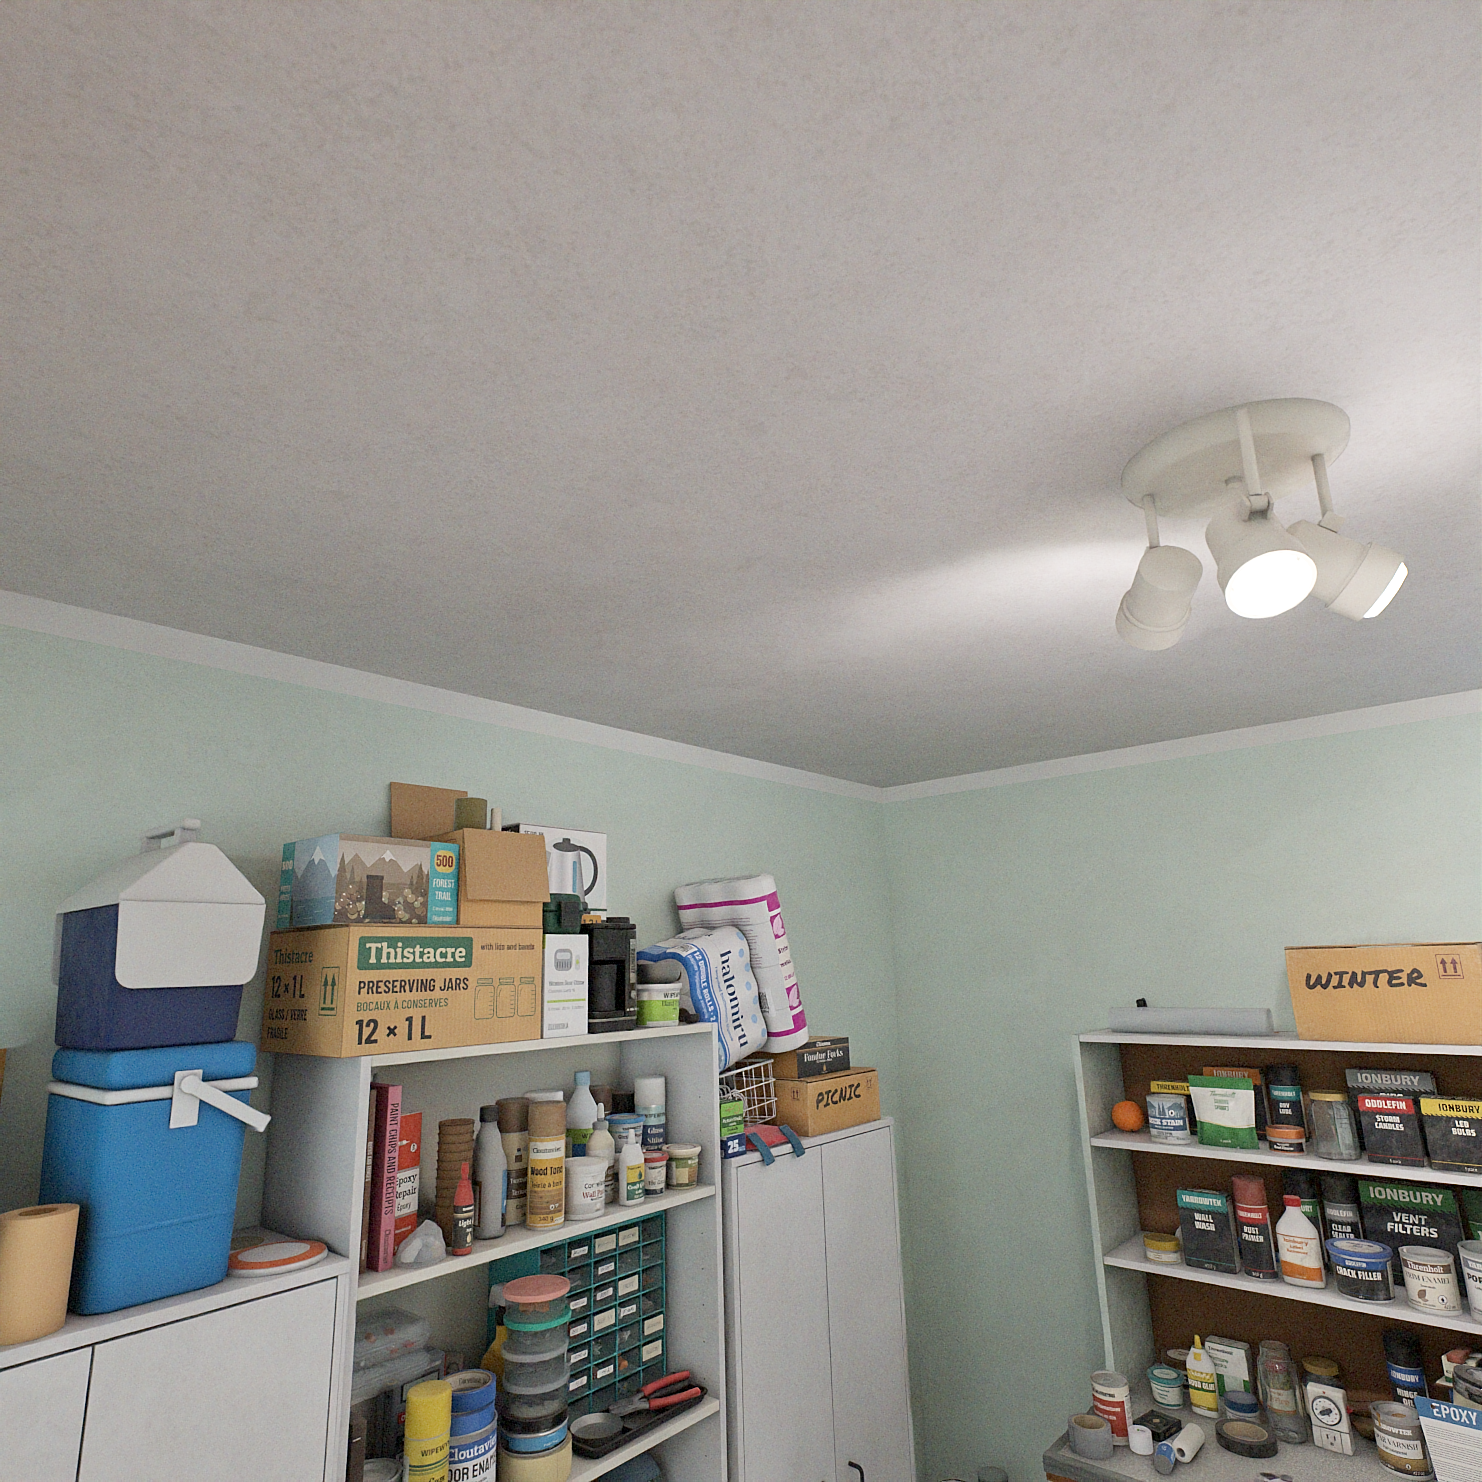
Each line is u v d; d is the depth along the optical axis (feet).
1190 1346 7.512
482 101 2.060
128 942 3.858
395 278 2.572
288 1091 4.905
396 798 5.835
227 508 3.798
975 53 1.983
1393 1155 6.272
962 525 4.120
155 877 3.988
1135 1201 7.893
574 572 4.494
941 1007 9.446
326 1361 4.089
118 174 2.224
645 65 1.988
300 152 2.175
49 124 2.093
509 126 2.121
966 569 4.585
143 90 2.018
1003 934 9.130
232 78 1.995
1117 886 8.485
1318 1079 7.215
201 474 3.539
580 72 1.999
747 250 2.504
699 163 2.231
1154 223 2.455
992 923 9.222
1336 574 3.262
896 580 4.694
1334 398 3.256
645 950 6.767
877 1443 6.793
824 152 2.211
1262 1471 6.029
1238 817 7.916
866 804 10.013
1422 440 3.544
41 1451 3.338
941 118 2.131
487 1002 5.065
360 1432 4.254
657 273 2.578
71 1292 3.693
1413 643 5.899
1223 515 3.175
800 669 6.069
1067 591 4.898
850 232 2.453
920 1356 9.042
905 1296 9.050
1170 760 8.348
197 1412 3.704
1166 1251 7.023
